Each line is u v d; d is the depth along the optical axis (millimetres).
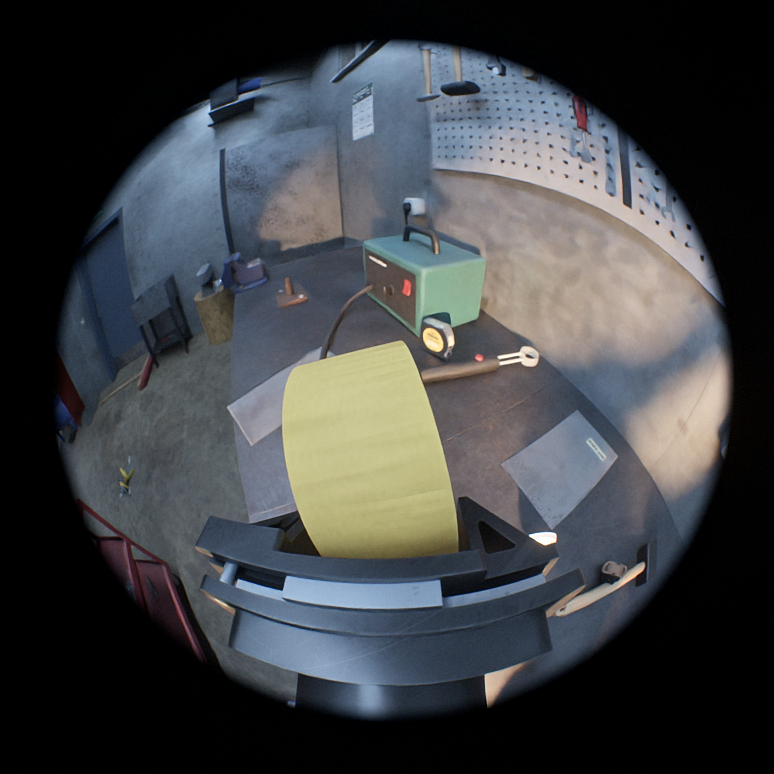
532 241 527
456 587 57
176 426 1585
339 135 1174
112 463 1185
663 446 311
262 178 1203
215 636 514
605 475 383
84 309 1106
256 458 448
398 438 86
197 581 795
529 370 601
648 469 356
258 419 512
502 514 368
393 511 82
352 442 86
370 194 1168
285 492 404
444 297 628
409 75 411
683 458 237
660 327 286
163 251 1723
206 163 1345
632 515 299
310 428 90
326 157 1291
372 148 948
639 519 283
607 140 150
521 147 371
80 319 1097
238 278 970
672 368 274
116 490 1012
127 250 1325
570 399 530
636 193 182
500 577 70
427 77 324
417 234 778
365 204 1264
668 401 295
